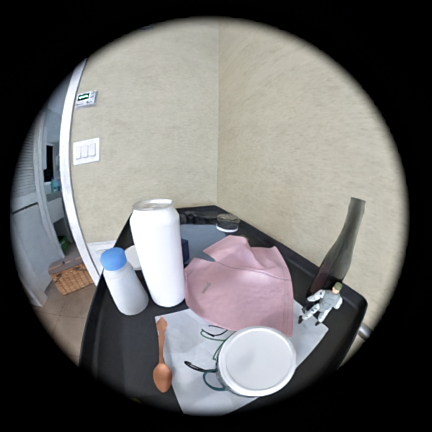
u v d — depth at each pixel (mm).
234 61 389
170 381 70
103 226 606
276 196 391
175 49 386
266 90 312
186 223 539
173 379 75
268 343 94
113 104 423
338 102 136
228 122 576
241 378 61
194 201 777
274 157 370
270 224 429
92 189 527
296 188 316
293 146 296
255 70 311
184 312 178
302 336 116
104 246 628
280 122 312
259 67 288
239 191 585
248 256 305
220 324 157
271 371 62
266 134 378
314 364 67
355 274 161
